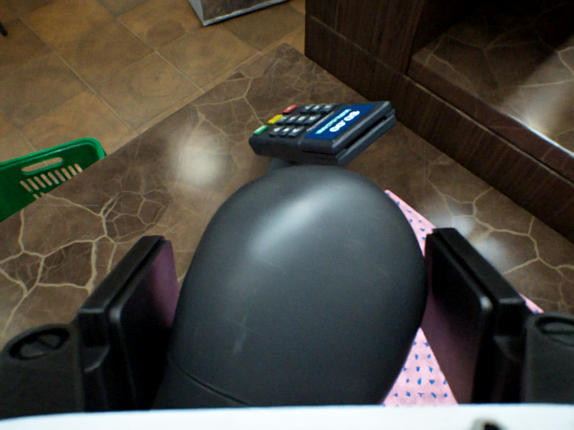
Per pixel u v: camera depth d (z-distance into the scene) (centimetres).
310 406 9.6
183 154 56.3
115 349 8.3
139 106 168.9
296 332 9.4
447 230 11.0
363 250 9.9
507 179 51.4
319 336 9.5
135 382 8.8
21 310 46.0
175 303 11.8
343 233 9.9
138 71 178.7
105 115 166.7
